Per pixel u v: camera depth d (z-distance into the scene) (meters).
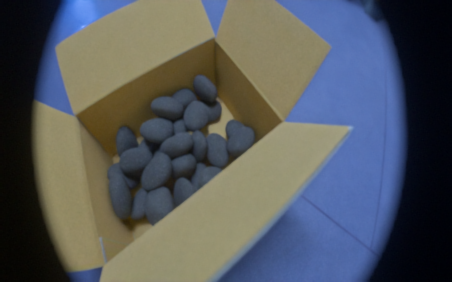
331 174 0.426
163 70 0.374
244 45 0.345
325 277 0.324
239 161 0.255
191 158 0.349
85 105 0.307
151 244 0.189
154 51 0.354
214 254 0.138
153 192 0.316
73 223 0.197
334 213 0.382
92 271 0.319
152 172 0.319
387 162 0.439
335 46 0.670
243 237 0.138
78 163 0.256
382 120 0.507
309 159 0.176
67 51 0.293
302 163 0.177
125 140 0.377
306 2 0.832
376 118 0.509
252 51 0.333
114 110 0.355
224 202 0.190
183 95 0.427
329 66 0.611
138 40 0.343
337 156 0.449
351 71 0.605
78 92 0.302
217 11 0.759
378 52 0.680
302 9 0.795
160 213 0.287
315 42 0.244
